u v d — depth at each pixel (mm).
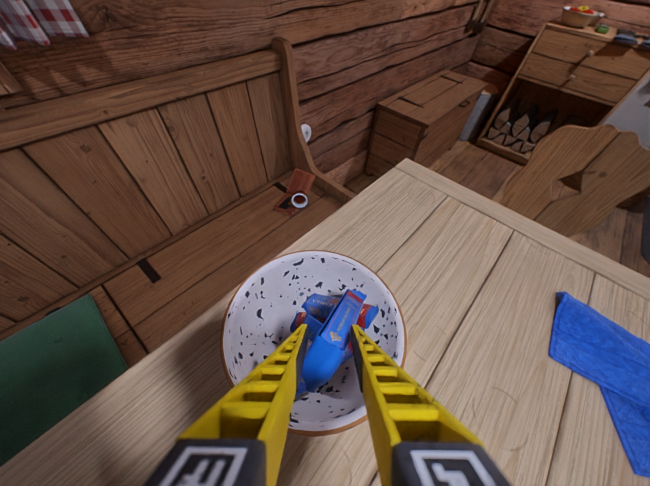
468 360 399
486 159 2186
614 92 1591
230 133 851
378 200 618
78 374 586
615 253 1607
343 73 1175
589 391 383
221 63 722
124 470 296
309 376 164
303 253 389
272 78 866
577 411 366
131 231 768
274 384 96
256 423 81
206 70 689
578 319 438
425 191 651
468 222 592
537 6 1868
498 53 2145
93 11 519
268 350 373
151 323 695
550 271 519
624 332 431
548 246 562
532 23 1929
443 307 453
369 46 1203
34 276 646
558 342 423
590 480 319
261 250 871
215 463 59
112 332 674
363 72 1278
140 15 573
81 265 713
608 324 440
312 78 1063
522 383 384
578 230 826
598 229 1734
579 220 812
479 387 376
